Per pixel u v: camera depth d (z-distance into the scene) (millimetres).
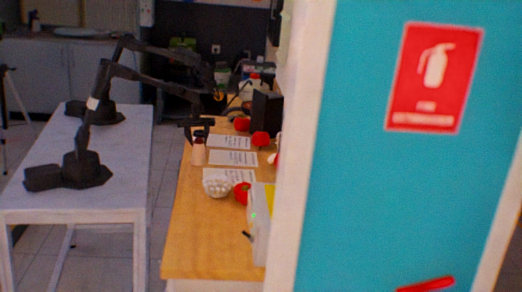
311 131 935
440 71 902
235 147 2121
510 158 984
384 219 1024
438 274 1086
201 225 1499
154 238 2968
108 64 1593
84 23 4742
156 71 5259
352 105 923
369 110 928
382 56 889
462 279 1095
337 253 1051
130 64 4437
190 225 1494
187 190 1709
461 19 871
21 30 4478
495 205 1025
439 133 954
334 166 970
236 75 5304
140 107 2538
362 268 1069
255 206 1386
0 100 3044
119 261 2727
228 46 5194
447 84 913
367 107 926
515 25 880
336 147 955
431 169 984
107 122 2259
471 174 993
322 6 846
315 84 899
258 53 5240
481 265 1078
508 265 3025
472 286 1104
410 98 920
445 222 1034
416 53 887
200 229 1477
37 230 2946
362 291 1093
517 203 1021
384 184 992
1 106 3058
